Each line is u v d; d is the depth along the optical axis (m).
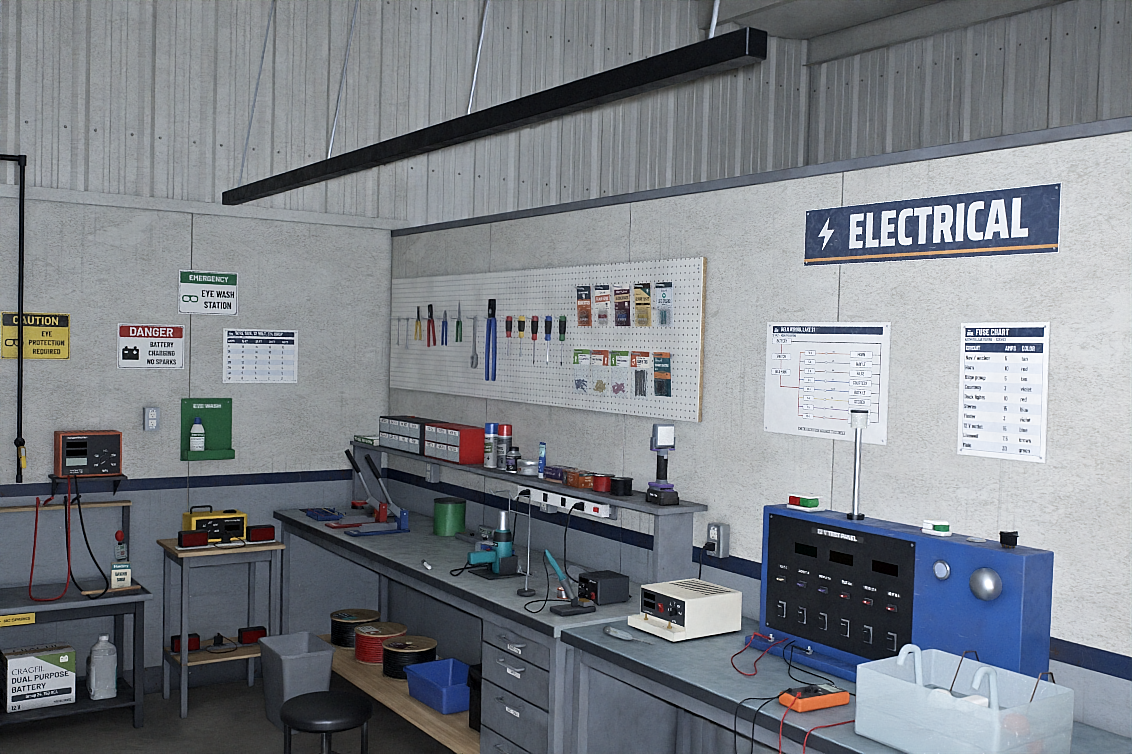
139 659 5.093
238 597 5.822
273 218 5.823
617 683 3.917
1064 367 2.874
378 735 5.103
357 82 6.069
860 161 3.428
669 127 7.307
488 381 5.278
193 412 5.639
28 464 5.223
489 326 5.238
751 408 3.837
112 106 5.370
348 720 4.204
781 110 7.885
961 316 3.134
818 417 3.576
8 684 4.888
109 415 5.418
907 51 7.319
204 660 5.299
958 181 3.142
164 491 5.583
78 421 5.339
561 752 3.735
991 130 6.787
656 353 4.155
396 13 6.180
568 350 4.720
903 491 3.300
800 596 3.369
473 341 5.369
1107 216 2.778
